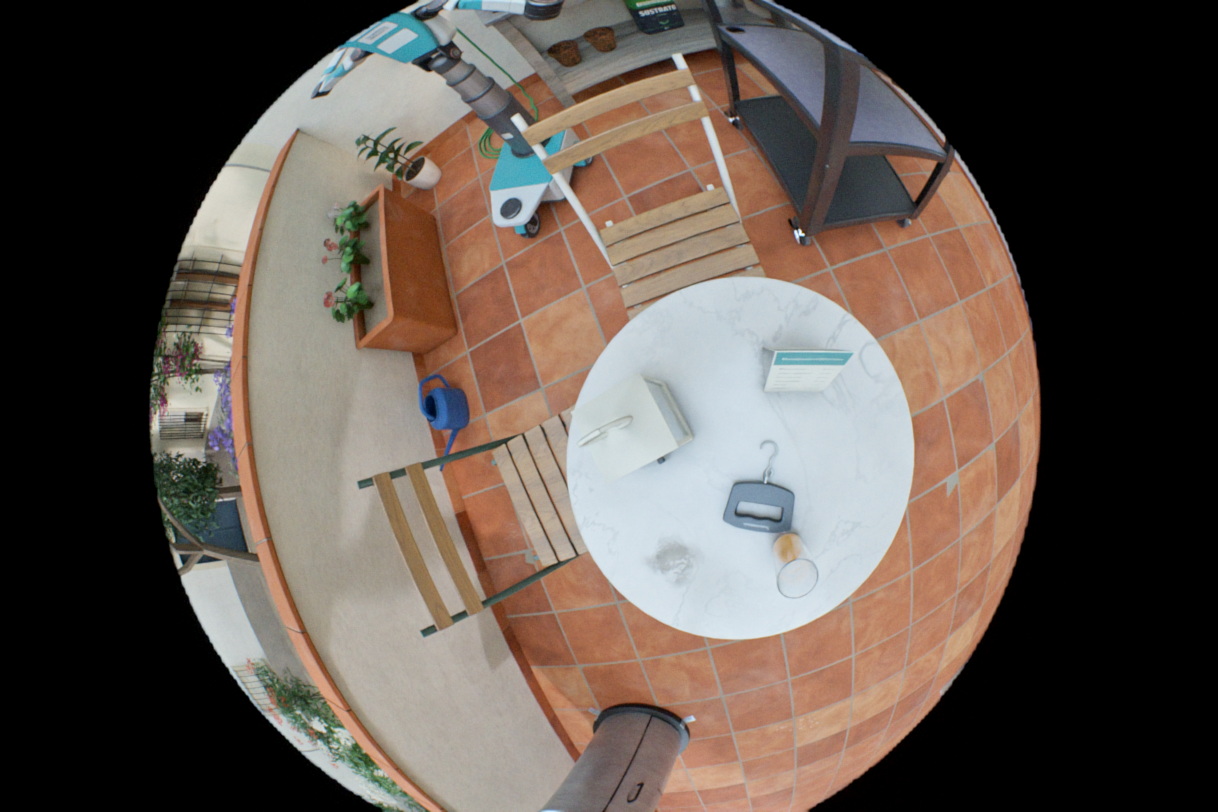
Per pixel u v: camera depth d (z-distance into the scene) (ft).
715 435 2.020
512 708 4.434
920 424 3.331
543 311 5.072
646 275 2.986
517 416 5.222
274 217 3.211
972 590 2.636
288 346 3.424
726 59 2.593
